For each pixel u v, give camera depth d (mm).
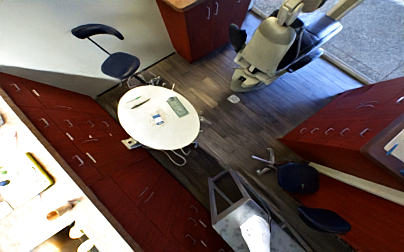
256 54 838
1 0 621
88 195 584
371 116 868
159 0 985
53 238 612
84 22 882
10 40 754
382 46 1745
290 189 931
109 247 533
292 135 1298
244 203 735
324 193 1014
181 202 1065
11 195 573
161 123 699
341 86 1626
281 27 560
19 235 545
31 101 828
